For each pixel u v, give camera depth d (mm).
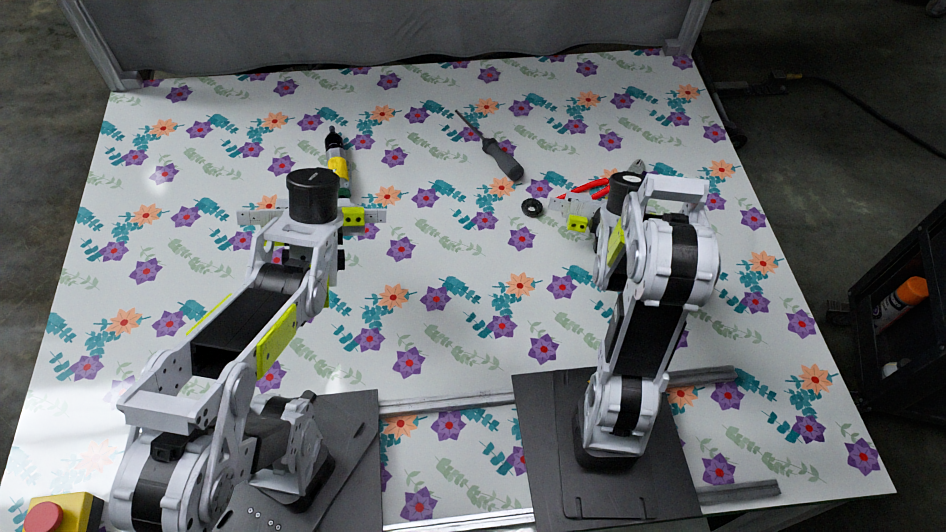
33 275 2132
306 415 765
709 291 610
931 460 1853
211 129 1268
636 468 883
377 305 1057
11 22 2837
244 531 829
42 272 2139
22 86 2620
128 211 1153
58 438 927
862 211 2350
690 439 944
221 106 1304
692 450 935
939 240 1608
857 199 2381
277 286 687
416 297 1067
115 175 1198
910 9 3017
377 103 1319
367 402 937
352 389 975
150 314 1040
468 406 955
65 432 932
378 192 1189
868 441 948
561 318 1050
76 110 2553
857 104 2660
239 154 1234
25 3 2911
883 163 2482
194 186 1188
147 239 1120
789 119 2606
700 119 1311
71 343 1009
